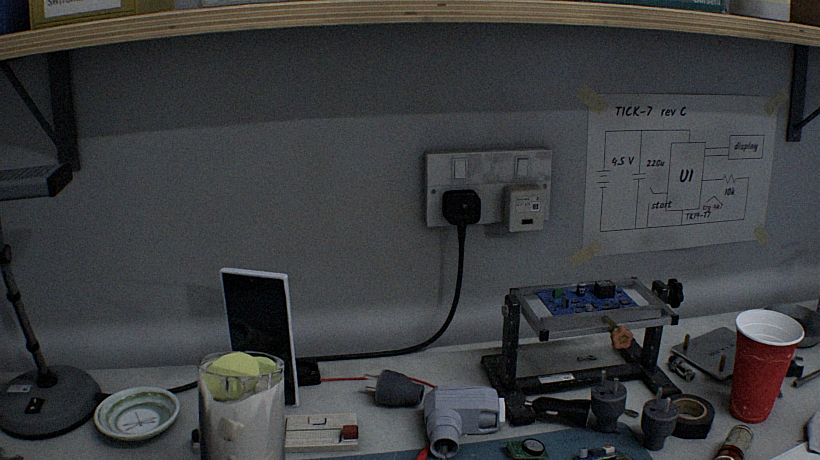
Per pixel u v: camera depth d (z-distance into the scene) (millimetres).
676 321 678
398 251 819
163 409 699
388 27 721
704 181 849
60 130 693
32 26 491
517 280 859
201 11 482
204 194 755
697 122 816
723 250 898
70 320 782
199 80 708
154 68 694
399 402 717
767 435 642
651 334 748
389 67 738
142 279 779
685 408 691
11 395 683
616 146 813
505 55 752
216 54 701
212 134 732
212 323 814
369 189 785
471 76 755
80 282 767
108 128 708
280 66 718
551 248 851
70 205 731
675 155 829
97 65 681
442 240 823
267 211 775
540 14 524
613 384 669
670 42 775
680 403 689
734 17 548
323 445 652
